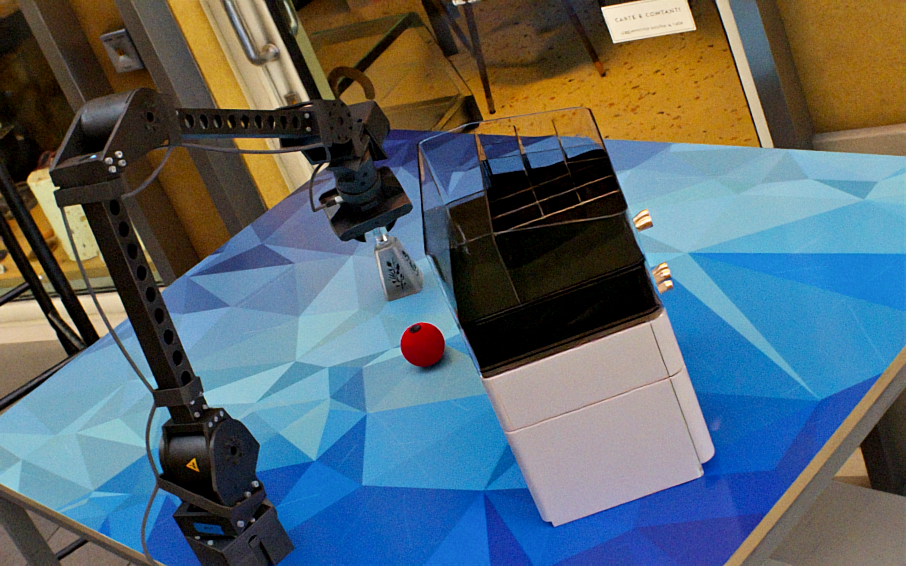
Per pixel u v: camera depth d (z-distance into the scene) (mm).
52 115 5389
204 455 1663
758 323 1787
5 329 3804
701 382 1727
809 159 2093
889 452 2634
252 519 1701
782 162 2116
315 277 2368
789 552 2339
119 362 2372
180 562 1808
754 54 2253
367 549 1690
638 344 1494
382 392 1981
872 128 2330
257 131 1826
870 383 1602
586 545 1552
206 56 2892
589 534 1565
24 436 2272
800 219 1960
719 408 1670
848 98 2326
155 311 1655
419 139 2710
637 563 1496
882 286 1752
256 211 3041
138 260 1613
